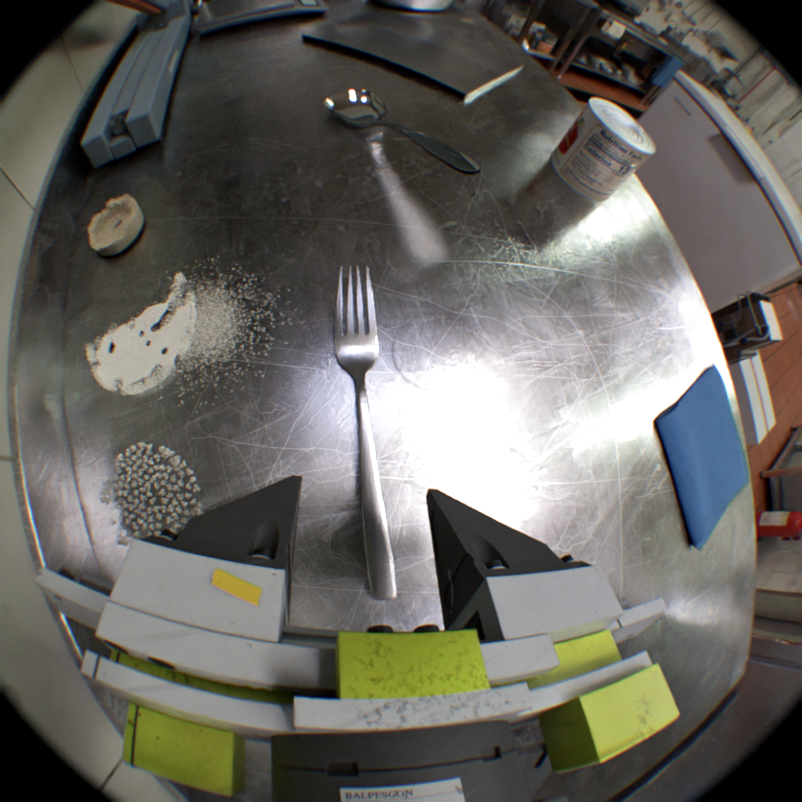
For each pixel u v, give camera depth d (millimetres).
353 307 242
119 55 210
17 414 128
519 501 236
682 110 847
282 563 84
